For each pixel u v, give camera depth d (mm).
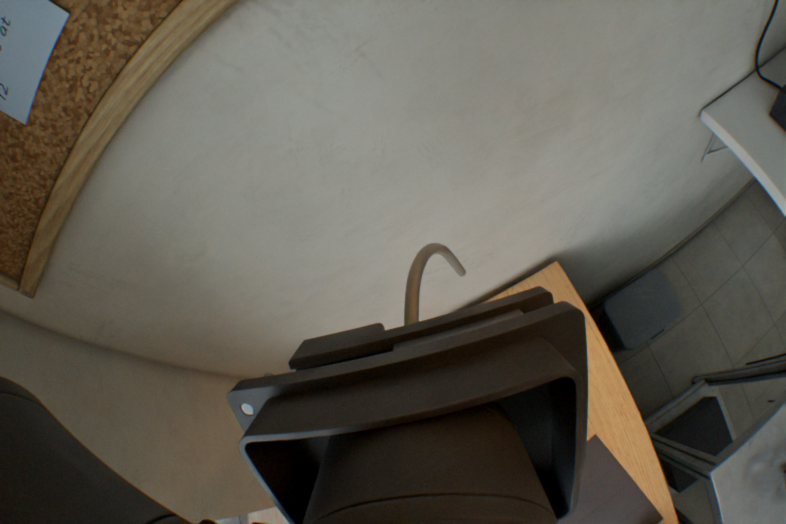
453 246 377
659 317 778
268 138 194
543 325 74
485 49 182
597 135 285
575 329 73
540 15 164
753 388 613
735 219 890
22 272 170
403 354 81
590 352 411
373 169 244
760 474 178
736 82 255
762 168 213
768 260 730
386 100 198
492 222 360
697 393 695
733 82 254
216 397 462
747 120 237
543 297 90
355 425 61
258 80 160
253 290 325
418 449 53
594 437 354
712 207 800
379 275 378
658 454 518
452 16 158
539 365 61
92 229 189
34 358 217
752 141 229
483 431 59
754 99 231
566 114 249
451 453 51
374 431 62
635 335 803
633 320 824
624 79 226
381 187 263
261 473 67
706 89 258
